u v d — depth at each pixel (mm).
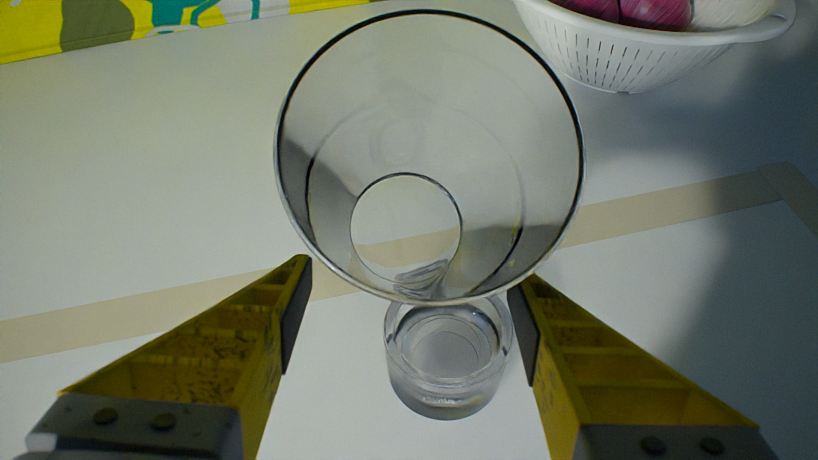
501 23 627
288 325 153
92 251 425
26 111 539
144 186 469
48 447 101
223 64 582
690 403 123
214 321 149
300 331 380
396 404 346
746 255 416
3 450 325
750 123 515
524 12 501
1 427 335
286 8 639
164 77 569
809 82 559
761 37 424
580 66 504
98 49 607
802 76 566
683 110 527
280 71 571
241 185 468
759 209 446
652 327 378
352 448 329
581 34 458
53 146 504
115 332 379
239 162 486
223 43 608
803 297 390
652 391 124
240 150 496
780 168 476
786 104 535
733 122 516
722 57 586
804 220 437
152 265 416
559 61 524
